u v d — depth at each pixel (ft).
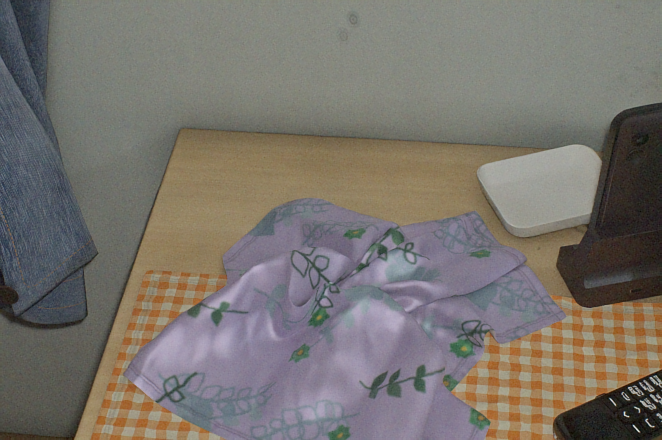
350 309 2.766
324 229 3.018
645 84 3.211
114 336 2.893
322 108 3.387
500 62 3.220
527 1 3.091
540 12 3.107
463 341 2.830
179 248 3.112
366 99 3.349
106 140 3.555
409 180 3.287
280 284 2.821
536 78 3.239
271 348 2.840
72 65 3.393
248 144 3.418
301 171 3.326
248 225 3.170
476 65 3.235
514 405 2.705
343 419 2.667
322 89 3.345
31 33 3.265
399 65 3.264
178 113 3.459
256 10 3.204
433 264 2.926
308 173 3.319
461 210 3.193
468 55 3.217
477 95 3.297
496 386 2.747
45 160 3.116
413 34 3.195
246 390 2.746
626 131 2.634
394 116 3.376
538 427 2.659
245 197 3.252
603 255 2.843
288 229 3.110
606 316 2.897
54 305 3.408
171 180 3.311
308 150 3.392
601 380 2.751
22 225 3.079
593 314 2.902
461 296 2.908
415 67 3.262
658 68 3.174
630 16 3.084
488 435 2.647
